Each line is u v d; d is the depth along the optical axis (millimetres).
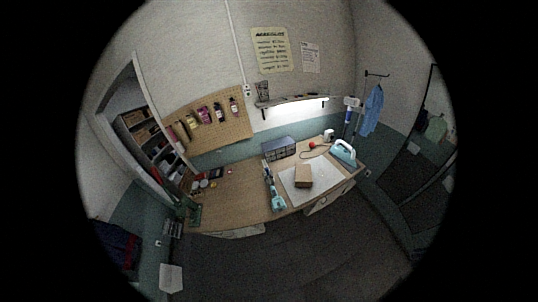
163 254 458
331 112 866
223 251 786
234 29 305
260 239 915
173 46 236
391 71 263
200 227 421
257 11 242
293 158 797
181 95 449
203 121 568
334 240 691
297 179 538
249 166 818
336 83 678
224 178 750
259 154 928
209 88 496
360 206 876
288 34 382
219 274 519
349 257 454
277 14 271
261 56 459
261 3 200
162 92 375
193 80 428
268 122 763
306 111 791
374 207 731
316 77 619
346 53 488
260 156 900
